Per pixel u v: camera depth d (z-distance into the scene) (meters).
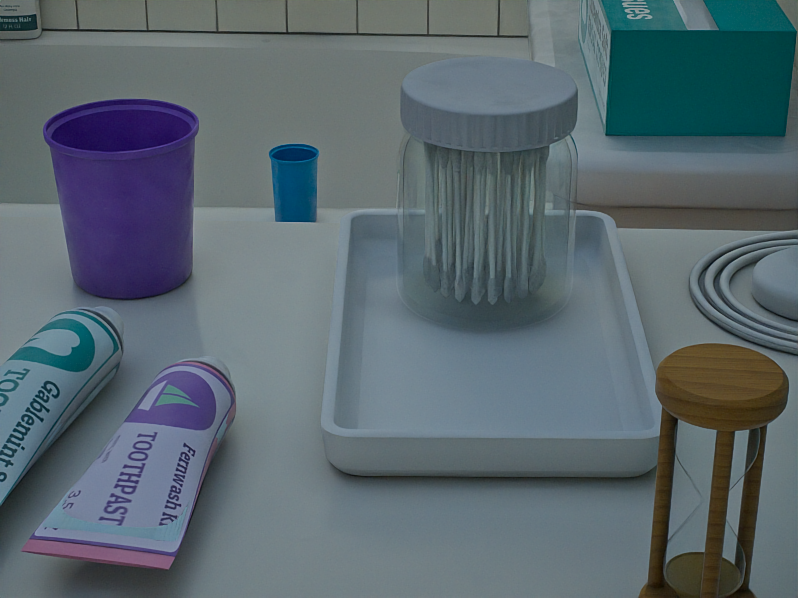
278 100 2.560
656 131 1.145
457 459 0.619
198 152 2.596
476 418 0.661
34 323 0.741
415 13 2.552
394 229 0.800
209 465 0.611
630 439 0.613
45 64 2.555
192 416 0.612
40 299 0.762
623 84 1.131
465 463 0.620
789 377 0.698
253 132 2.581
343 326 0.700
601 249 0.791
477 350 0.712
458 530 0.597
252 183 2.607
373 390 0.681
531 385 0.685
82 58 2.549
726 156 1.115
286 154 1.921
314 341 0.726
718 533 0.510
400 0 2.544
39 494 0.617
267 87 2.553
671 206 1.122
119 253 0.748
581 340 0.721
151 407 0.612
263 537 0.593
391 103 2.548
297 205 1.898
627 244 0.818
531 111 0.685
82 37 2.559
